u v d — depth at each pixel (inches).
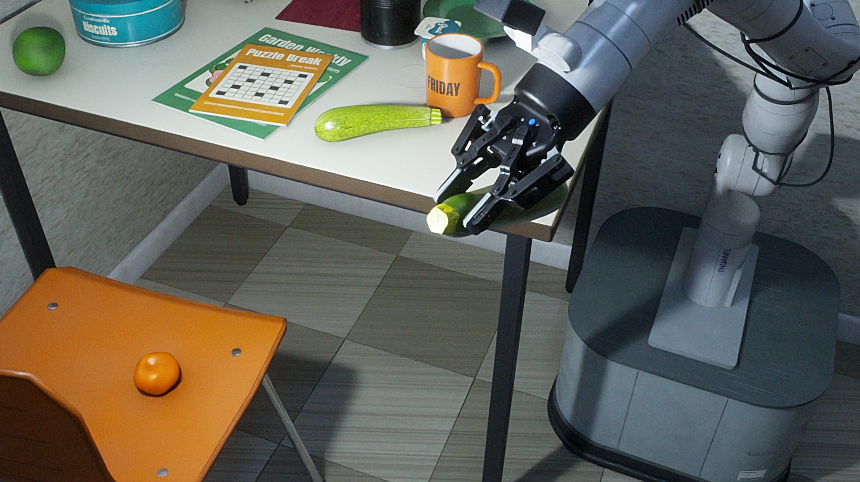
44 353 49.25
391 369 72.51
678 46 65.44
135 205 78.12
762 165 53.67
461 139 32.59
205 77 51.19
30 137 63.68
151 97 49.65
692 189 72.64
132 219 78.22
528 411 69.34
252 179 90.63
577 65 29.82
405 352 74.00
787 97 44.53
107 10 52.45
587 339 59.41
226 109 48.20
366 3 53.16
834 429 68.48
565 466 65.38
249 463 65.09
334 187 44.78
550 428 68.08
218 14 57.97
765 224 72.15
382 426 67.97
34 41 49.42
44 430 33.27
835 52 37.27
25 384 30.75
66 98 49.40
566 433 66.09
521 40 29.25
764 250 67.00
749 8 33.08
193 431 45.22
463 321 76.96
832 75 38.90
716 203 56.06
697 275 60.52
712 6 33.07
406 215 85.73
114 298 52.34
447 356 73.73
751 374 57.22
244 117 47.60
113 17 52.78
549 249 81.68
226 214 88.08
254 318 51.26
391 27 53.56
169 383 46.44
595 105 30.40
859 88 62.43
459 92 47.24
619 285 63.65
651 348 58.86
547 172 29.31
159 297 52.95
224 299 78.58
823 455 66.55
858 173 66.42
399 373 72.18
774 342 59.50
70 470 35.73
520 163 30.60
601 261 65.68
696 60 65.60
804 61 37.39
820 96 63.82
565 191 35.30
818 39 36.24
